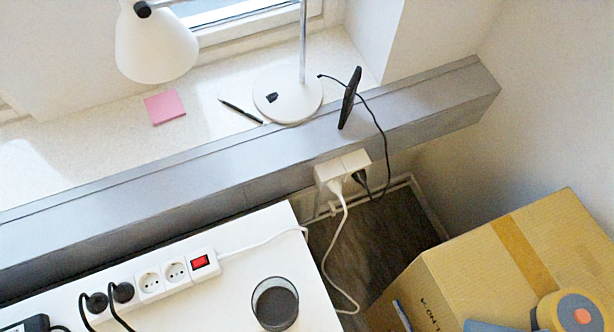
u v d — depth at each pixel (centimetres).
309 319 80.8
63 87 90.9
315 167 99.8
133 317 79.9
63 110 96.4
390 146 108.9
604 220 90.6
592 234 84.4
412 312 99.1
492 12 97.7
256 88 101.7
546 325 73.3
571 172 94.7
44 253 83.7
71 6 76.3
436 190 157.5
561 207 86.8
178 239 111.5
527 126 102.7
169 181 91.6
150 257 85.1
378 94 104.1
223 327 79.6
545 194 104.8
